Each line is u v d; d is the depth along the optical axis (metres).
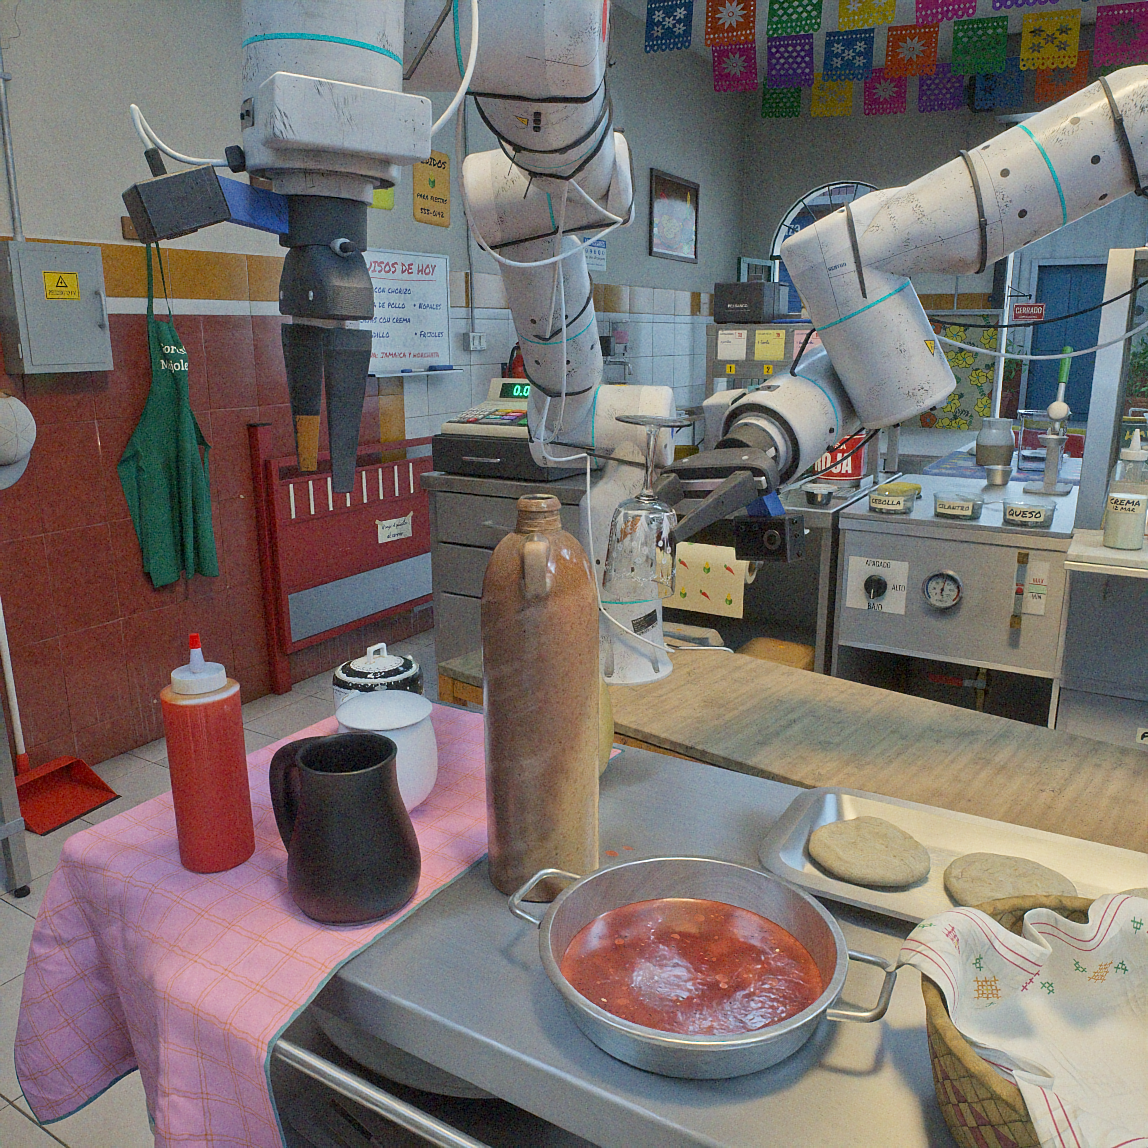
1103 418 1.737
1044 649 1.774
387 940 0.658
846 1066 0.540
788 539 0.928
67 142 2.576
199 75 2.901
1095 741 1.162
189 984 0.629
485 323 4.293
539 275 1.089
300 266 0.595
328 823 0.660
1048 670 1.777
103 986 0.815
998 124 5.769
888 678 2.483
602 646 1.371
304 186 0.572
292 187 0.574
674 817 0.826
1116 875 0.711
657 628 1.389
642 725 1.224
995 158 0.837
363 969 0.627
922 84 5.515
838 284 0.887
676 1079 0.532
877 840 0.750
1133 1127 0.483
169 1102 0.629
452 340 4.107
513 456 2.335
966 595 1.829
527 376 1.253
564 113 0.717
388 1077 0.862
